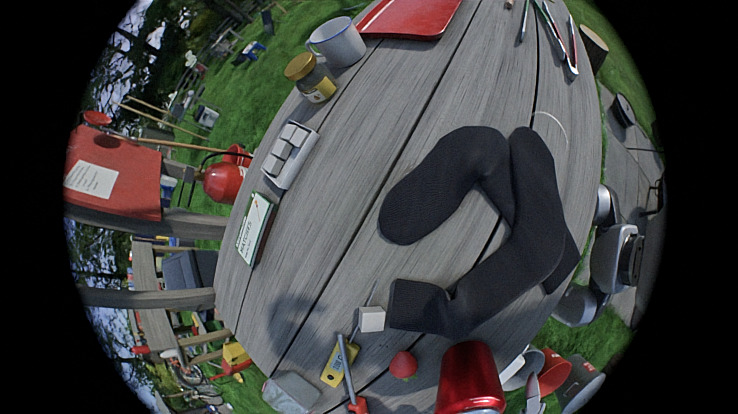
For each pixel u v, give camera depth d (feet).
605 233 0.458
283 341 0.875
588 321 0.390
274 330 0.912
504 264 0.538
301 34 6.102
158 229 1.070
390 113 0.841
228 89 8.178
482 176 0.587
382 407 0.582
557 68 0.489
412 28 0.873
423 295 0.635
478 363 0.364
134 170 1.026
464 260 0.627
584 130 0.430
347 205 0.847
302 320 0.848
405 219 0.706
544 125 0.544
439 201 0.674
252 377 4.277
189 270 2.532
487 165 0.547
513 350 0.446
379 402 0.598
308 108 1.062
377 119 0.862
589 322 0.381
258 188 1.119
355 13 5.020
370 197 0.812
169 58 12.571
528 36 0.564
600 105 1.502
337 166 0.902
